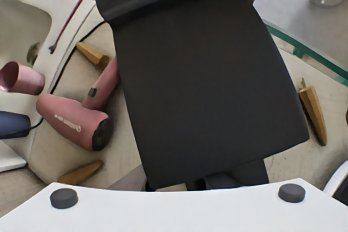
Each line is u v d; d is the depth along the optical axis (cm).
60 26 35.7
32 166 32.4
